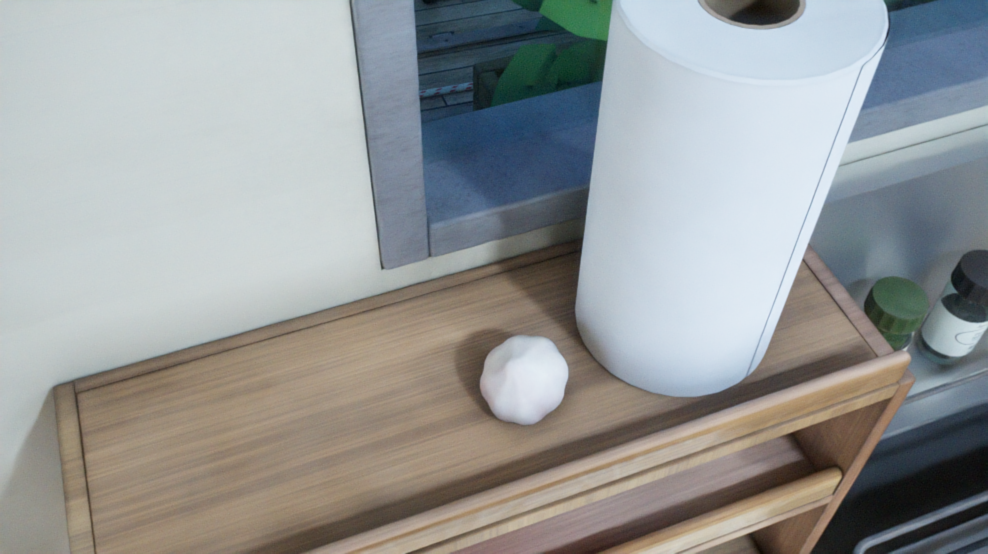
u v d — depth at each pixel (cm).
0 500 61.0
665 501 65.5
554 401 52.1
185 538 49.1
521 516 50.1
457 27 190.1
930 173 67.1
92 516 49.8
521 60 76.0
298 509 50.2
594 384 55.4
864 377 53.3
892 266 75.1
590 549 63.2
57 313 51.2
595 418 53.9
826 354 57.0
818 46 39.2
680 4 41.0
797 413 53.4
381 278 58.7
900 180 66.5
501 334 57.6
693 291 47.7
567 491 49.9
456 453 52.4
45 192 45.3
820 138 40.9
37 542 65.8
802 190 43.3
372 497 50.7
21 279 48.6
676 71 38.9
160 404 54.2
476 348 56.9
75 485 50.9
